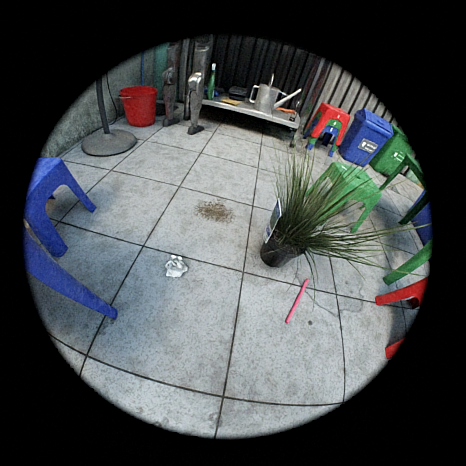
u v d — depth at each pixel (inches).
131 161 39.15
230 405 16.69
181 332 20.51
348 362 21.06
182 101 70.53
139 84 56.83
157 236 28.14
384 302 26.17
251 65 57.75
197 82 41.55
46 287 19.83
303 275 28.56
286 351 21.11
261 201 38.34
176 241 28.22
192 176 39.40
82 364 15.99
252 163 47.78
